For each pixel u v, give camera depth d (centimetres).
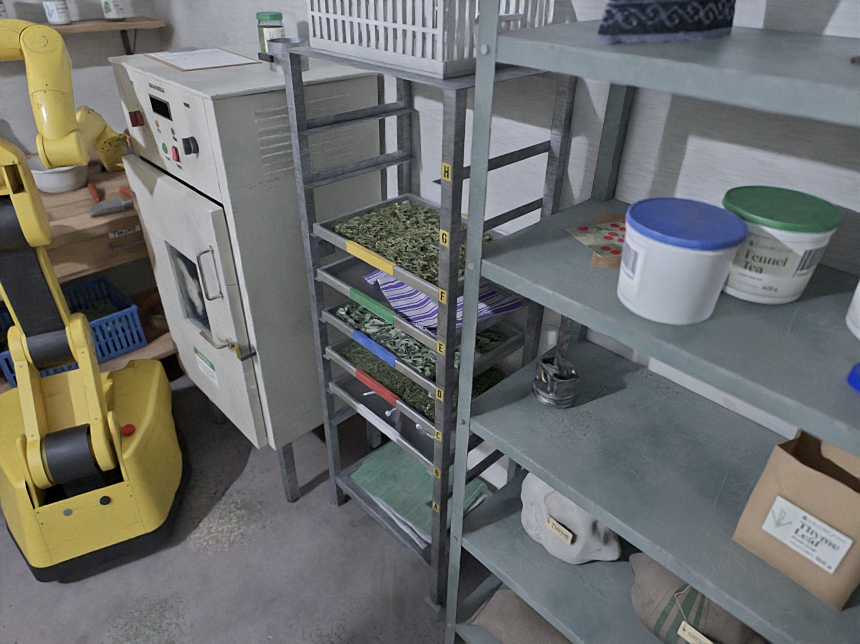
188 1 223.0
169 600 177.0
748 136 99.3
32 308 171.4
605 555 128.4
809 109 56.2
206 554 190.4
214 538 195.4
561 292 88.3
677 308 79.2
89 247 206.3
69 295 251.8
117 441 176.2
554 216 112.8
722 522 96.6
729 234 75.3
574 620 120.9
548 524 129.3
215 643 166.4
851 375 70.5
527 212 129.4
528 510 137.0
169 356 279.6
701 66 61.8
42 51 142.9
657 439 112.6
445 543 162.9
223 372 184.6
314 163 154.5
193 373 211.7
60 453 167.0
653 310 80.7
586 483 103.1
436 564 165.7
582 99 119.0
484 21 79.0
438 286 117.7
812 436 88.3
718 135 102.7
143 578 182.9
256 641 167.1
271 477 218.0
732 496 101.2
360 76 153.5
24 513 168.2
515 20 108.3
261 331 165.1
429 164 159.3
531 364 131.9
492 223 121.8
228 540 194.8
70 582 181.4
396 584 182.6
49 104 140.1
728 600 86.1
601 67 69.8
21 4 215.7
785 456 81.7
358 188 168.9
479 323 135.7
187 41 235.9
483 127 86.1
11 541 193.2
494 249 100.3
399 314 139.7
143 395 198.8
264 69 154.2
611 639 117.7
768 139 97.2
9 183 151.5
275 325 167.8
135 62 159.6
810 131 92.5
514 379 127.3
